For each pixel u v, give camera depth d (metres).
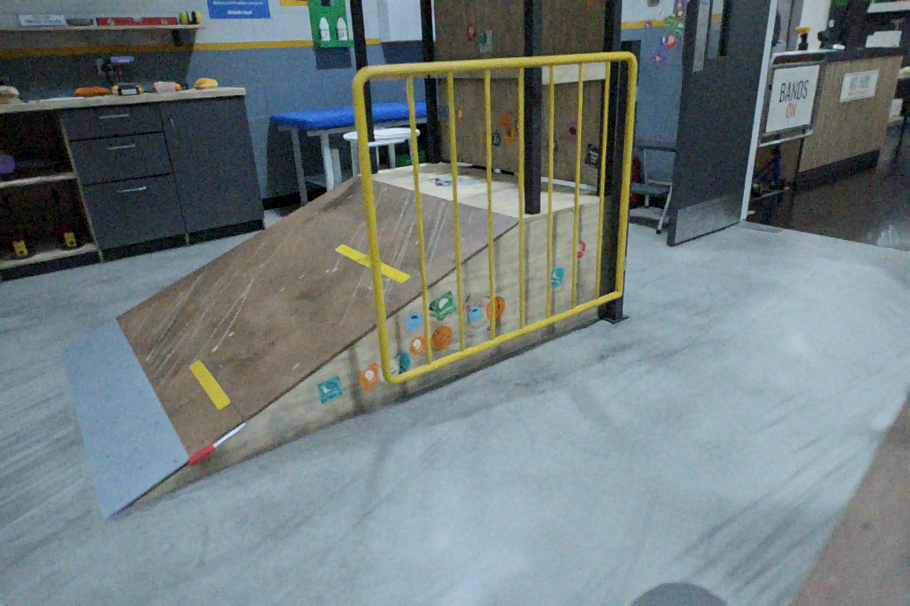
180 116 3.466
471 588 1.240
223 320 2.145
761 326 2.308
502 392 1.948
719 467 1.556
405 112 4.232
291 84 4.380
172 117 3.443
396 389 1.925
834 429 1.683
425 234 2.177
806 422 1.720
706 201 3.313
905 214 3.636
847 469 1.526
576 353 2.173
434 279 1.899
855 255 3.001
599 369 2.058
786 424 1.715
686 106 2.968
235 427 1.620
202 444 1.597
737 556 1.285
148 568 1.329
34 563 1.358
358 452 1.686
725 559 1.279
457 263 1.821
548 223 2.012
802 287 2.649
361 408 1.863
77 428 1.866
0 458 1.738
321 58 4.457
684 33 2.932
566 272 2.262
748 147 3.417
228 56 4.075
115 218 3.415
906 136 6.350
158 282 3.108
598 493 1.486
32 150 3.563
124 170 3.374
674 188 3.145
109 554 1.373
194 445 1.605
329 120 3.915
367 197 1.564
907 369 1.965
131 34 3.711
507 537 1.365
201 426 1.665
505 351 2.184
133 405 1.873
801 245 3.184
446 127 3.053
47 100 3.176
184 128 3.496
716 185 3.330
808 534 1.332
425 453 1.668
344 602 1.222
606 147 2.209
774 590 1.201
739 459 1.582
